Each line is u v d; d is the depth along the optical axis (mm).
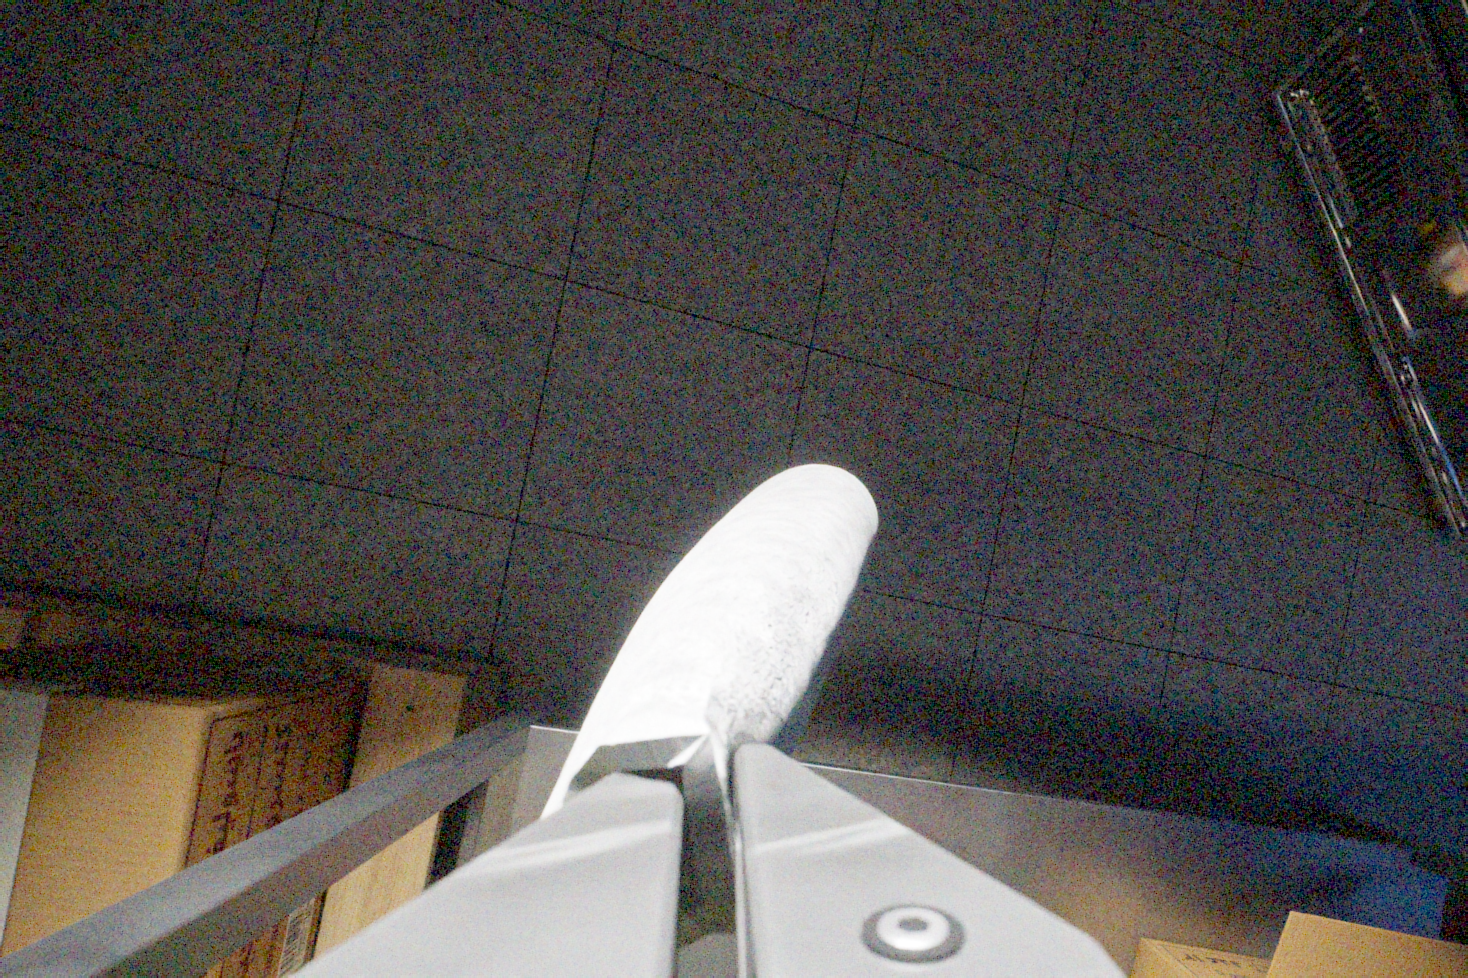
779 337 990
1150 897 900
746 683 112
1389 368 1167
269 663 753
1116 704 1124
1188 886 913
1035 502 1084
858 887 66
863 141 1010
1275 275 1170
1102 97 1092
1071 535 1099
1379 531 1231
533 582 927
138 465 827
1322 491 1202
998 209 1058
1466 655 1281
